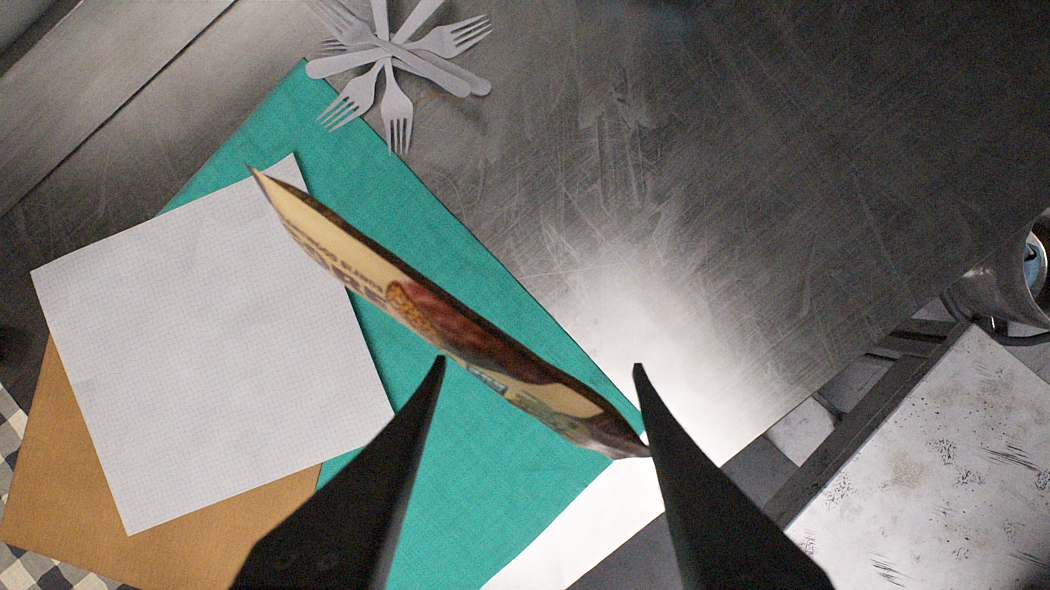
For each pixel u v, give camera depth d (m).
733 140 0.472
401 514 0.147
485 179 0.489
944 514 0.446
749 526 0.135
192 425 0.505
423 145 0.493
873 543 0.451
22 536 0.520
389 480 0.147
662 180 0.477
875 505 0.450
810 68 0.467
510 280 0.487
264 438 0.500
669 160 0.476
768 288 0.471
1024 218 0.455
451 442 0.492
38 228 0.522
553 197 0.484
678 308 0.477
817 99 0.466
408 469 0.154
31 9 0.406
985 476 0.443
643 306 0.479
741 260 0.473
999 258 1.056
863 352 0.466
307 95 0.498
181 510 0.509
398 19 0.493
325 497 0.140
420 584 0.495
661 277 0.478
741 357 0.473
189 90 0.509
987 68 0.456
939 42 0.459
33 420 0.519
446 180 0.492
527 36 0.485
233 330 0.502
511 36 0.486
